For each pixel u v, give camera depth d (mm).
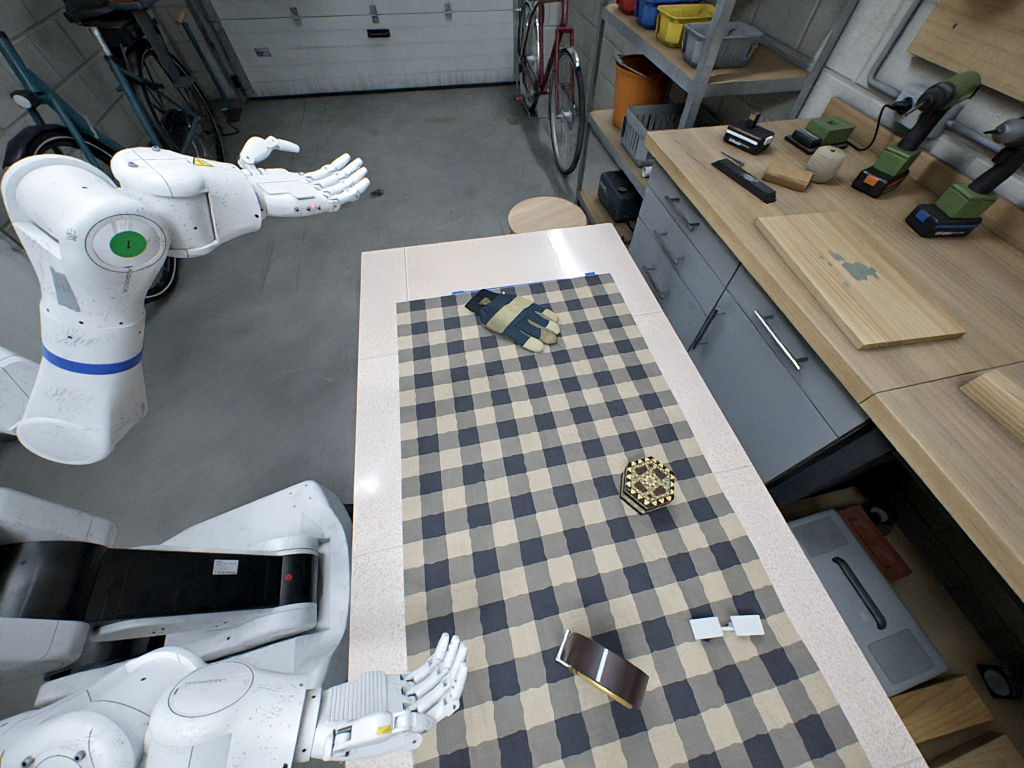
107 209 354
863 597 962
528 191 2636
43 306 402
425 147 2957
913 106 1026
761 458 1016
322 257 2193
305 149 2896
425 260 1128
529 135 3110
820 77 1296
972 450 601
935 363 699
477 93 3567
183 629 717
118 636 637
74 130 1550
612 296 1058
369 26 3146
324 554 1038
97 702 324
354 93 3483
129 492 1415
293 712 347
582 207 2541
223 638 811
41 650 507
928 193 1034
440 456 781
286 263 2156
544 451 792
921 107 840
